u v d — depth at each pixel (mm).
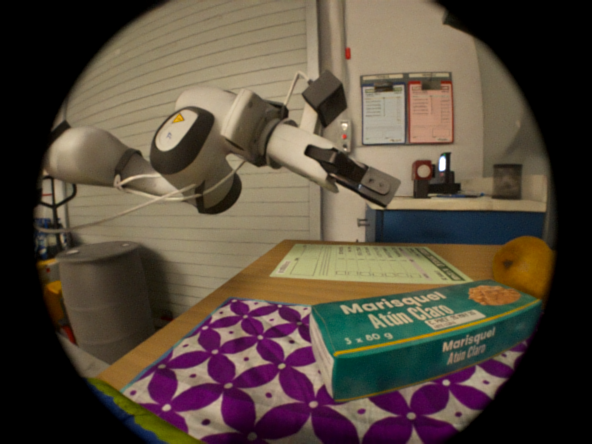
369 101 1152
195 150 296
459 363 142
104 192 1609
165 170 296
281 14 1106
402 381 134
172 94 1337
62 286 1021
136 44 1353
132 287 1203
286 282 324
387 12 1066
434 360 136
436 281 306
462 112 1066
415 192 649
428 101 1080
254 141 308
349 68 1169
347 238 1316
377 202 315
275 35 1133
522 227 519
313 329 171
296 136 275
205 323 222
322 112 300
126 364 159
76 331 1046
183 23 1247
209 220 1403
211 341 193
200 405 128
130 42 1364
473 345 141
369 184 260
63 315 1405
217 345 188
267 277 344
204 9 1201
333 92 277
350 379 127
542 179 478
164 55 1311
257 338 199
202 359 170
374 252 461
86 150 337
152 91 1371
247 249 1369
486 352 146
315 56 1092
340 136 1193
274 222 1300
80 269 1010
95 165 351
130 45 1367
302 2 1069
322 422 117
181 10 1236
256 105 268
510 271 216
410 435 103
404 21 1054
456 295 189
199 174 318
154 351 177
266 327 215
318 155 257
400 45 1084
